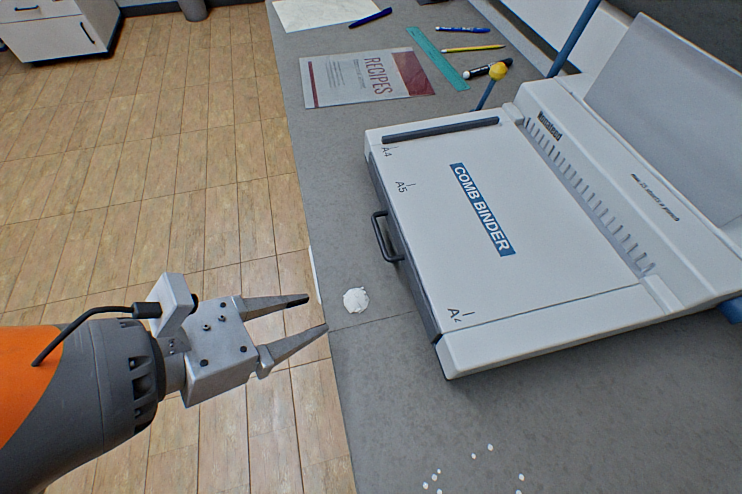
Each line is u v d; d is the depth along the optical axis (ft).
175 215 5.507
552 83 1.822
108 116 7.046
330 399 3.912
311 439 3.688
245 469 3.543
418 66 2.634
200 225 5.382
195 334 0.994
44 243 5.230
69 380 0.713
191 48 8.616
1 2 6.945
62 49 7.883
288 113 2.331
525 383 1.323
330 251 1.685
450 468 1.171
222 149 6.406
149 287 4.771
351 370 1.361
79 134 6.725
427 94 2.422
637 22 1.395
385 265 1.635
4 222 5.479
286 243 5.161
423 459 1.187
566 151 1.620
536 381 1.327
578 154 1.553
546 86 1.807
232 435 3.721
